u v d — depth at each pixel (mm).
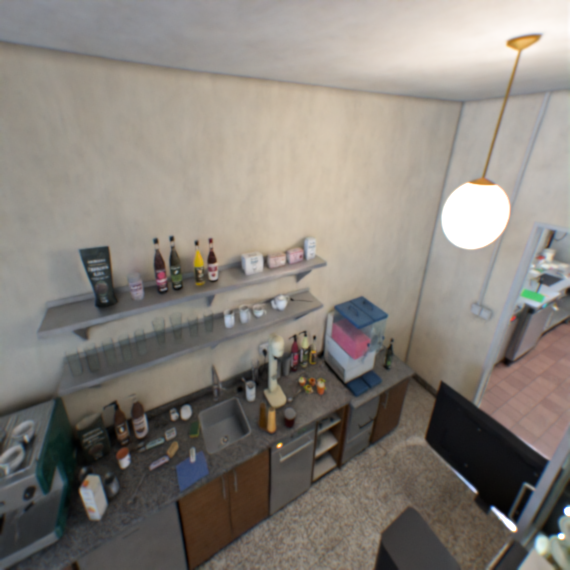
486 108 2690
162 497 1702
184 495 1738
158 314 1953
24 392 1693
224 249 2050
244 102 1797
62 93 1369
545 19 880
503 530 2444
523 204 2539
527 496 2294
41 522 1537
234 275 2021
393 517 2486
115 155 1545
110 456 1911
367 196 2605
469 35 1000
